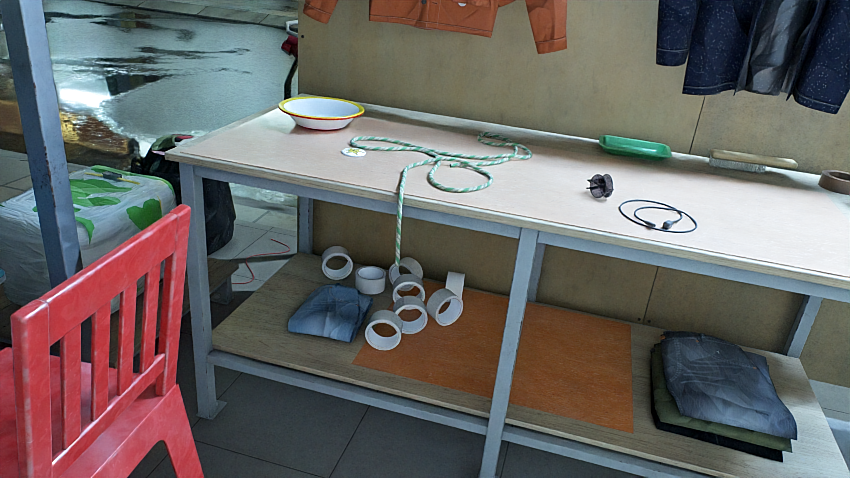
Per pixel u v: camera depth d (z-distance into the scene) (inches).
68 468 38.56
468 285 83.04
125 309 36.42
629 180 58.81
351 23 73.72
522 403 60.75
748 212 53.95
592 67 68.61
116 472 40.37
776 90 61.73
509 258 79.98
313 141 60.82
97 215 68.03
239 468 61.71
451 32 71.11
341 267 81.97
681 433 58.71
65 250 54.29
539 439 57.42
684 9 58.97
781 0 58.55
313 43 75.87
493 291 82.40
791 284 45.86
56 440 40.47
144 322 39.42
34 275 68.76
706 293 74.98
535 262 76.45
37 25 47.32
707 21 59.29
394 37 73.02
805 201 57.94
